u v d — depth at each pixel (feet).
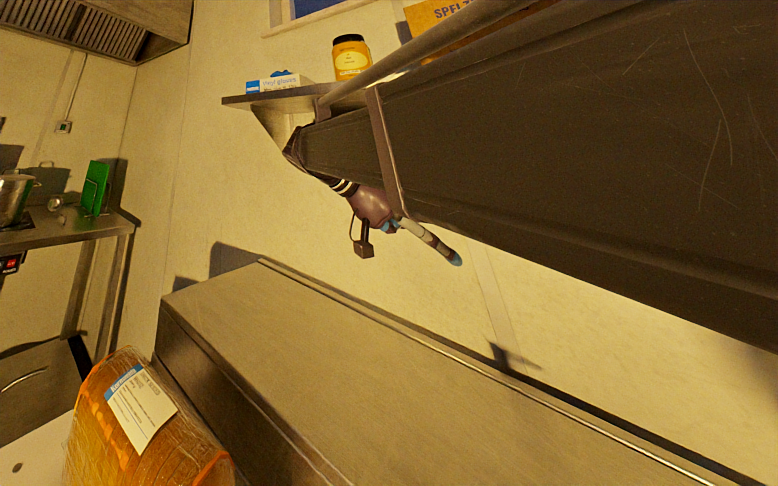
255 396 1.189
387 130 0.483
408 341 1.613
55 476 1.114
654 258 0.174
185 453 0.919
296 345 1.500
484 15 0.399
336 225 2.353
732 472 1.020
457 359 1.489
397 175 0.448
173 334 1.666
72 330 5.033
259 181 3.136
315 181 2.629
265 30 3.827
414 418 1.126
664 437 1.125
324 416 1.102
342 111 2.663
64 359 4.251
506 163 0.268
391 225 1.303
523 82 0.254
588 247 0.205
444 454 0.994
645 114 0.177
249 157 3.377
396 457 0.970
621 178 0.188
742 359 1.068
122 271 4.698
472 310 1.624
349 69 2.087
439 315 1.718
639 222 0.179
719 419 1.064
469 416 1.156
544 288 1.462
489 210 0.288
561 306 1.406
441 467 0.950
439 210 0.356
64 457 1.183
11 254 3.279
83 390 1.176
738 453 1.023
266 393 1.185
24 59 5.764
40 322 4.758
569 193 0.217
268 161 3.135
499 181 0.275
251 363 1.346
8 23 5.484
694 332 1.149
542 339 1.415
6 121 5.240
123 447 0.959
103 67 6.983
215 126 4.104
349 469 0.920
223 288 2.048
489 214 0.289
